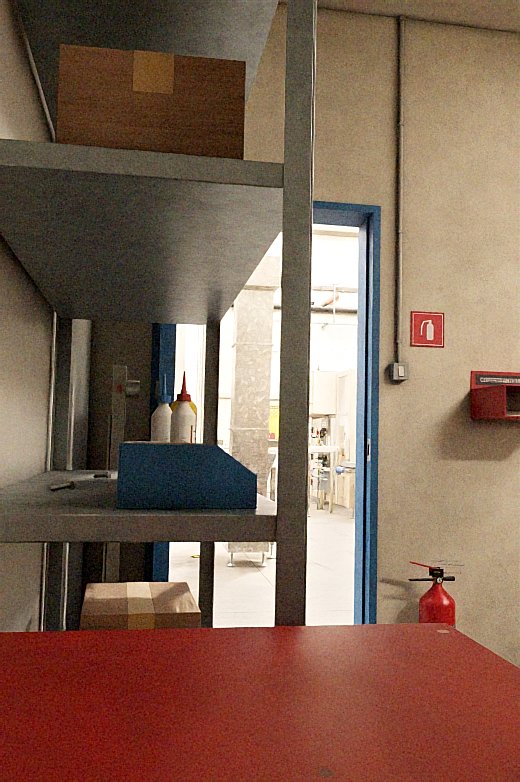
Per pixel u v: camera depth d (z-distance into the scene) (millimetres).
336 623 3968
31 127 1311
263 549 5671
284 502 768
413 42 3233
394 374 3066
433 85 3236
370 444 3066
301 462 774
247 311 5710
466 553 3115
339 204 3109
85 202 859
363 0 3106
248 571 5478
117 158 766
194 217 908
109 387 2903
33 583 1529
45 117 1475
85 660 498
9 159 747
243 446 5721
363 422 3136
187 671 480
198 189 806
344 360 14106
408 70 3220
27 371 1358
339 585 5021
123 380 2127
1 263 1085
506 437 3182
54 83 1304
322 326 14019
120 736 373
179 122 827
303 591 766
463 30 3280
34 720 391
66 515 733
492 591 3123
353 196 3136
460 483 3131
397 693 447
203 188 802
